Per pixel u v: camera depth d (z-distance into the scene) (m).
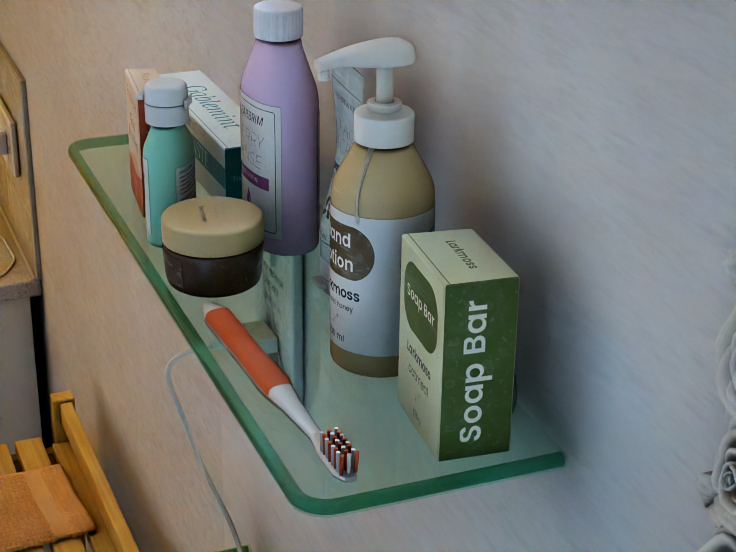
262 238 0.861
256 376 0.754
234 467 1.327
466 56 0.761
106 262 1.749
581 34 0.651
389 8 0.846
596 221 0.662
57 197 2.007
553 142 0.688
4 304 2.254
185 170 0.899
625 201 0.636
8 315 2.263
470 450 0.700
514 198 0.734
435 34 0.793
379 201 0.728
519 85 0.712
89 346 1.942
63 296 2.081
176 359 1.106
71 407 1.892
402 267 0.717
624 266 0.645
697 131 0.579
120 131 1.570
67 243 1.985
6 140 2.233
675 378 0.620
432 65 0.802
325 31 0.949
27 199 2.208
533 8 0.688
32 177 2.176
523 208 0.727
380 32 0.864
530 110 0.705
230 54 1.153
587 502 0.709
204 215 0.857
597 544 0.705
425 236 0.710
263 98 0.869
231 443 1.324
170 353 1.501
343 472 0.679
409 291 0.710
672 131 0.595
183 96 0.886
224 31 1.159
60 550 1.708
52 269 2.138
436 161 0.816
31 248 2.244
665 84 0.595
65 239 1.996
